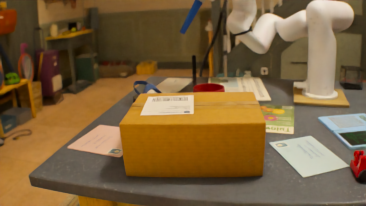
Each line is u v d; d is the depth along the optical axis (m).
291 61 3.687
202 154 0.576
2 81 2.750
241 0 1.037
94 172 0.621
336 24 0.908
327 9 0.877
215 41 3.803
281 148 0.683
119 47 5.269
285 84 1.183
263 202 0.507
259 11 4.609
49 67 3.490
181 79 1.299
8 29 2.968
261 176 0.584
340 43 3.483
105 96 3.890
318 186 0.533
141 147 0.581
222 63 3.884
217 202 0.523
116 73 4.804
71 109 3.470
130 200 0.561
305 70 3.690
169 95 0.721
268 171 0.600
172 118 0.585
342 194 0.500
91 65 4.555
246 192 0.538
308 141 0.706
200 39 4.945
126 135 0.575
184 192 0.549
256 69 3.820
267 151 0.679
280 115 0.874
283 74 3.767
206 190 0.552
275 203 0.503
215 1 3.644
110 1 5.037
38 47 3.704
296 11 3.484
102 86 4.360
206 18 4.817
